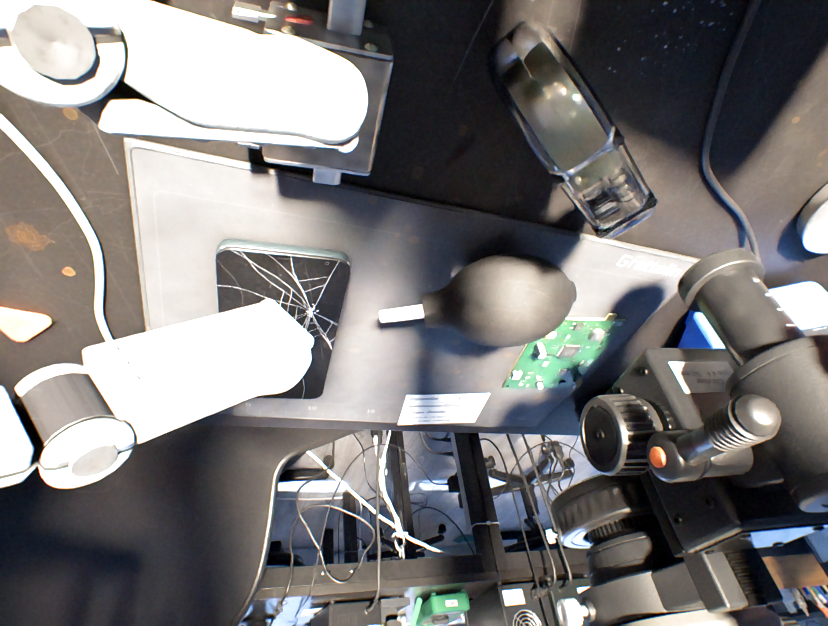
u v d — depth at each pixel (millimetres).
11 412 67
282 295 277
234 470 860
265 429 880
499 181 250
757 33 209
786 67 223
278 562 1676
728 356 278
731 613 255
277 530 2885
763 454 206
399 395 397
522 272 256
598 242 290
